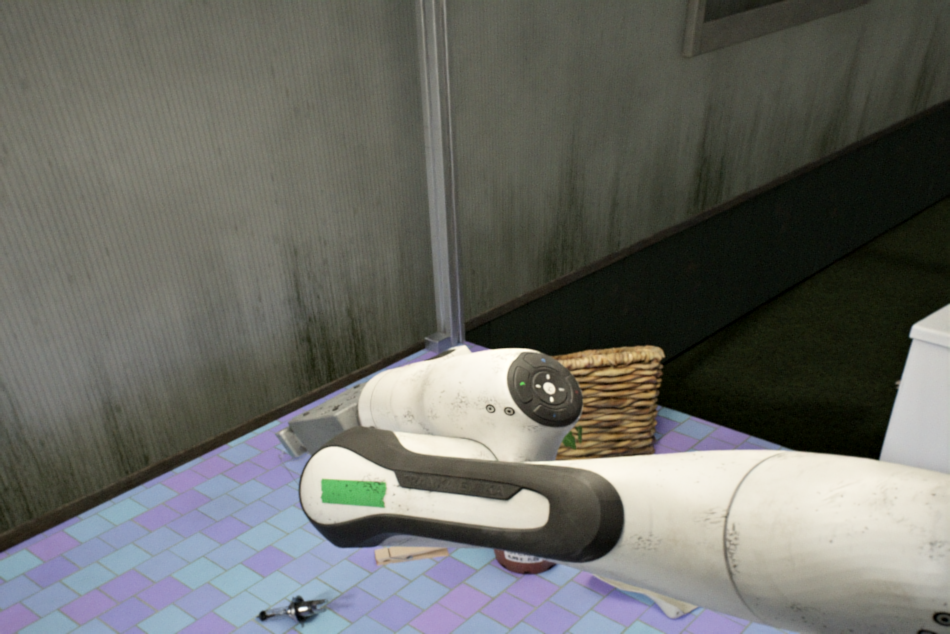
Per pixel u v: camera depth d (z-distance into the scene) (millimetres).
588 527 520
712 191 2936
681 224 2871
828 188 3575
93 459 1691
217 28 1537
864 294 3664
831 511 459
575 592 1331
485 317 2346
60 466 1650
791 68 2970
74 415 1628
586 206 2480
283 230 1786
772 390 3040
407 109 1892
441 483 589
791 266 3633
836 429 2833
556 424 685
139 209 1559
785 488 483
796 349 3282
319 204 1824
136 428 1729
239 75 1596
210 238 1677
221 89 1582
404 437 676
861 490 461
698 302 3196
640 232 2729
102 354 1618
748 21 2604
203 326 1742
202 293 1711
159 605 1338
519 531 544
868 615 446
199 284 1699
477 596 1329
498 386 680
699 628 1269
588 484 529
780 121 3065
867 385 3056
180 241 1636
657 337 3085
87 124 1447
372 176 1894
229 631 1289
